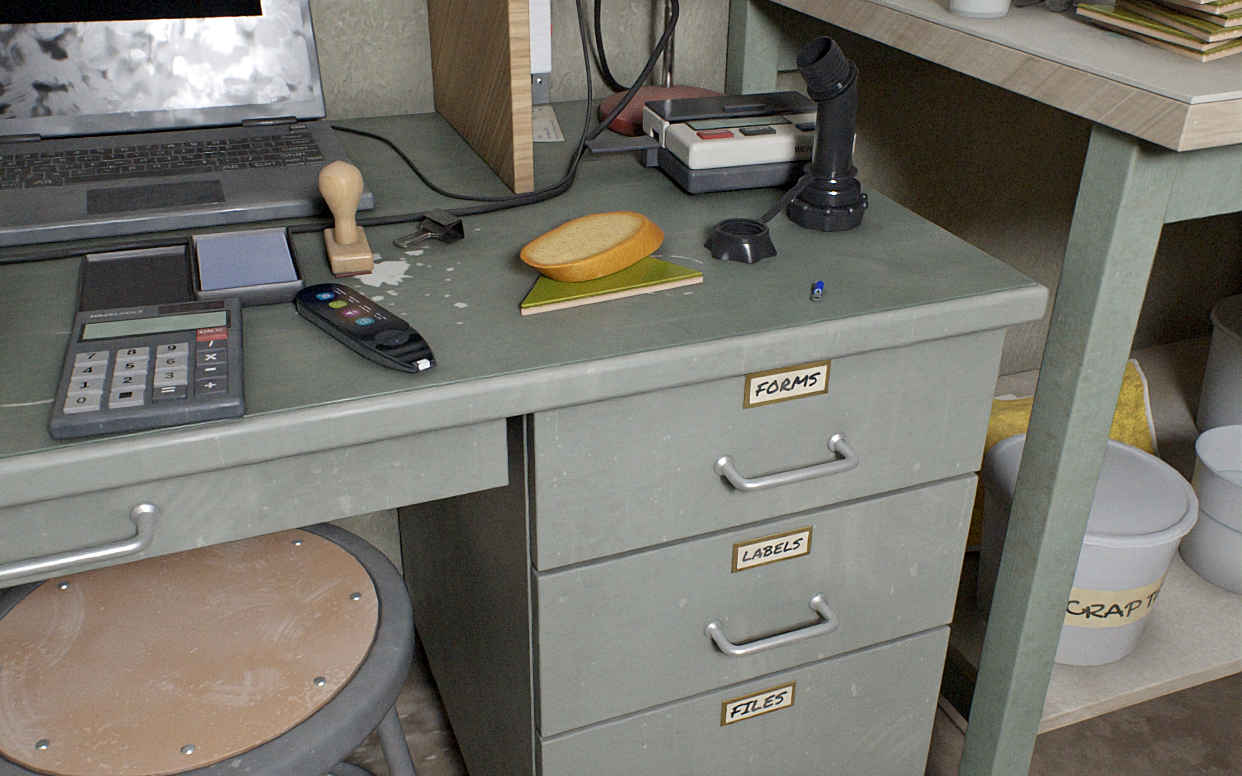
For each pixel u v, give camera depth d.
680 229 0.953
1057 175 1.638
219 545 1.046
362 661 0.920
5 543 0.676
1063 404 0.920
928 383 0.896
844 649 0.999
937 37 0.976
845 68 0.903
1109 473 1.186
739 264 0.889
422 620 1.406
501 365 0.735
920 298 0.838
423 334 0.772
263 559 1.028
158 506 0.700
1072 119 1.603
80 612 0.964
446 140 1.158
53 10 1.048
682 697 0.949
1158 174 0.831
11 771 0.820
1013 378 1.725
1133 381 1.555
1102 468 1.194
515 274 0.864
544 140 1.160
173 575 1.007
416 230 0.939
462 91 1.130
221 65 1.105
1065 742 1.483
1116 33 0.917
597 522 0.832
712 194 1.031
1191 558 1.320
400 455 0.748
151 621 0.955
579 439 0.793
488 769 1.141
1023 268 1.693
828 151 0.937
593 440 0.798
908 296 0.841
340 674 0.902
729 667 0.954
